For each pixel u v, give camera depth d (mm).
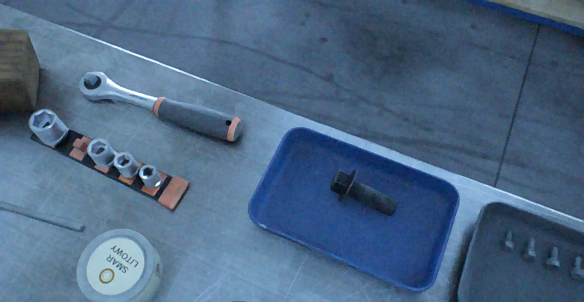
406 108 1576
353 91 1610
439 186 502
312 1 1803
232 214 506
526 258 471
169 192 509
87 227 502
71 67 600
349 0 1802
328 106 1584
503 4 1535
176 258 485
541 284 464
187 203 513
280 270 478
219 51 1698
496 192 514
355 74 1643
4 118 567
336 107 1582
